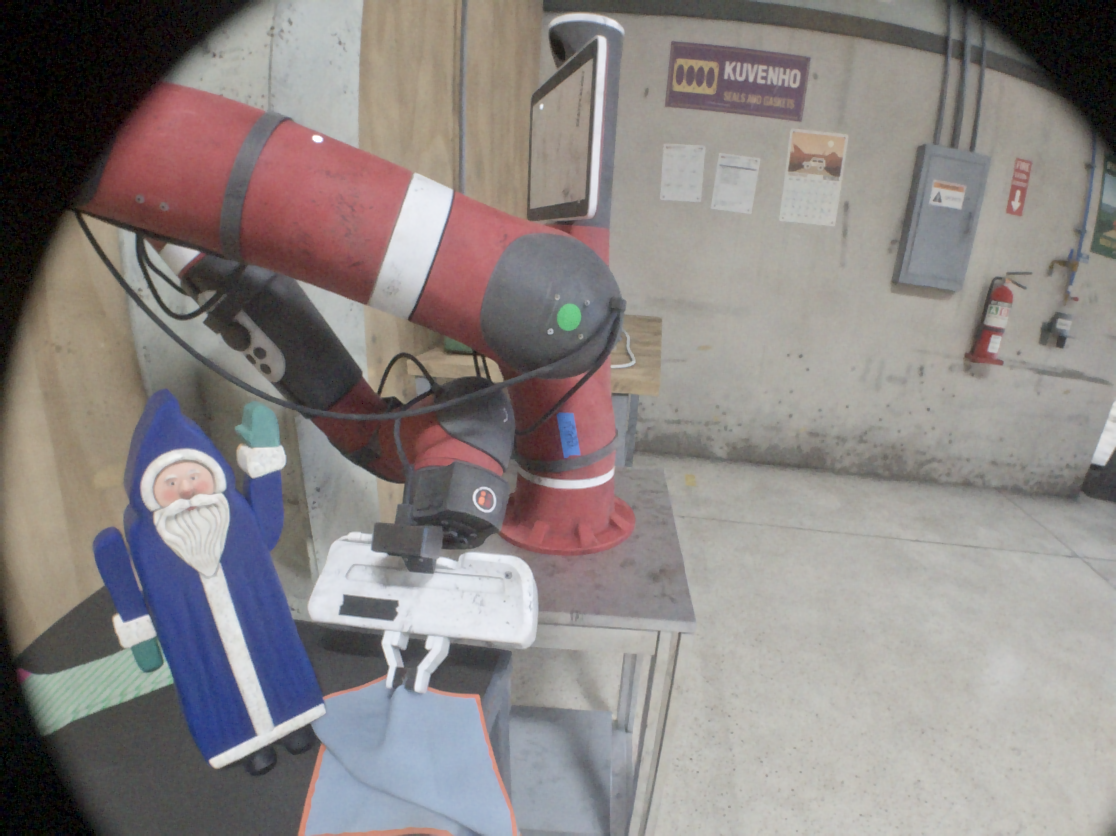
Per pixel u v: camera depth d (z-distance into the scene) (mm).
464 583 464
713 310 2950
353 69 649
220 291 387
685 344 3046
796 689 1577
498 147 2074
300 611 958
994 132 2385
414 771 390
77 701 416
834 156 2549
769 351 3014
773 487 2977
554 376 470
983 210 2561
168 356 709
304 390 527
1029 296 2711
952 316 2815
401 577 465
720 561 2219
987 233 2607
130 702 436
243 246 329
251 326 480
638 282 2927
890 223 2655
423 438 516
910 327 2869
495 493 476
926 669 1677
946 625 1900
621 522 747
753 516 2626
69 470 580
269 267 352
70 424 574
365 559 470
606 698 1502
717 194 2693
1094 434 2984
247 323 477
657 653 604
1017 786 1257
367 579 464
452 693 481
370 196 333
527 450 686
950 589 2125
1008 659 1730
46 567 552
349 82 649
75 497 593
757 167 2615
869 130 2475
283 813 368
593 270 426
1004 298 2613
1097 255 2554
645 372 1453
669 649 601
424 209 351
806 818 1188
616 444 715
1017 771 1301
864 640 1803
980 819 1174
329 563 468
